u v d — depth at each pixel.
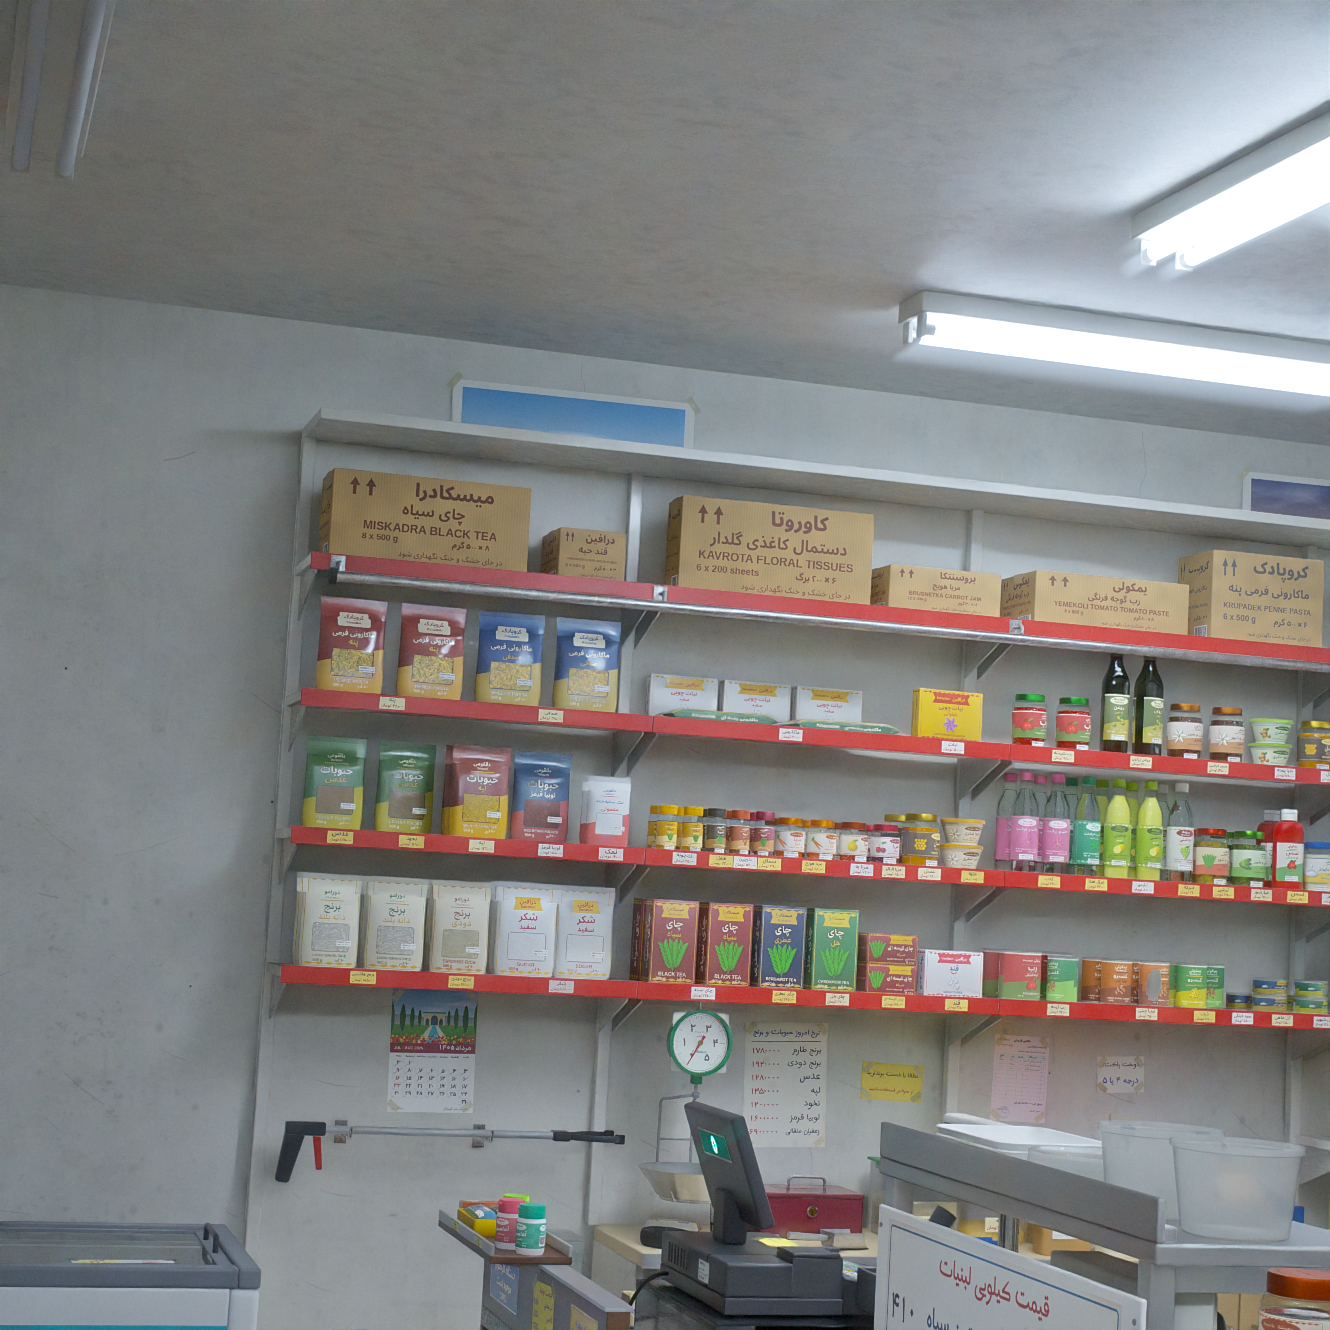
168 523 5.512
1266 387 5.369
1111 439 6.216
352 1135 5.506
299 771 5.535
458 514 5.446
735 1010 5.809
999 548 6.083
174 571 5.507
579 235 4.772
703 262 4.920
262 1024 5.436
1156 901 6.132
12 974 5.338
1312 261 4.664
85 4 3.530
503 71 3.845
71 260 5.200
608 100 3.956
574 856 5.419
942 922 5.960
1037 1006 5.714
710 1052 5.510
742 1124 3.663
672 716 5.562
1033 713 5.804
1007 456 6.128
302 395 5.623
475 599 5.685
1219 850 5.911
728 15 3.548
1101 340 5.199
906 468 6.046
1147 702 5.894
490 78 3.882
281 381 5.611
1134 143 4.023
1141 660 6.172
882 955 5.634
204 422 5.553
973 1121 2.811
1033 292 5.009
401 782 5.445
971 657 5.958
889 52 3.663
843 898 5.891
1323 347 5.300
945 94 3.835
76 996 5.373
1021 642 5.722
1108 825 5.857
